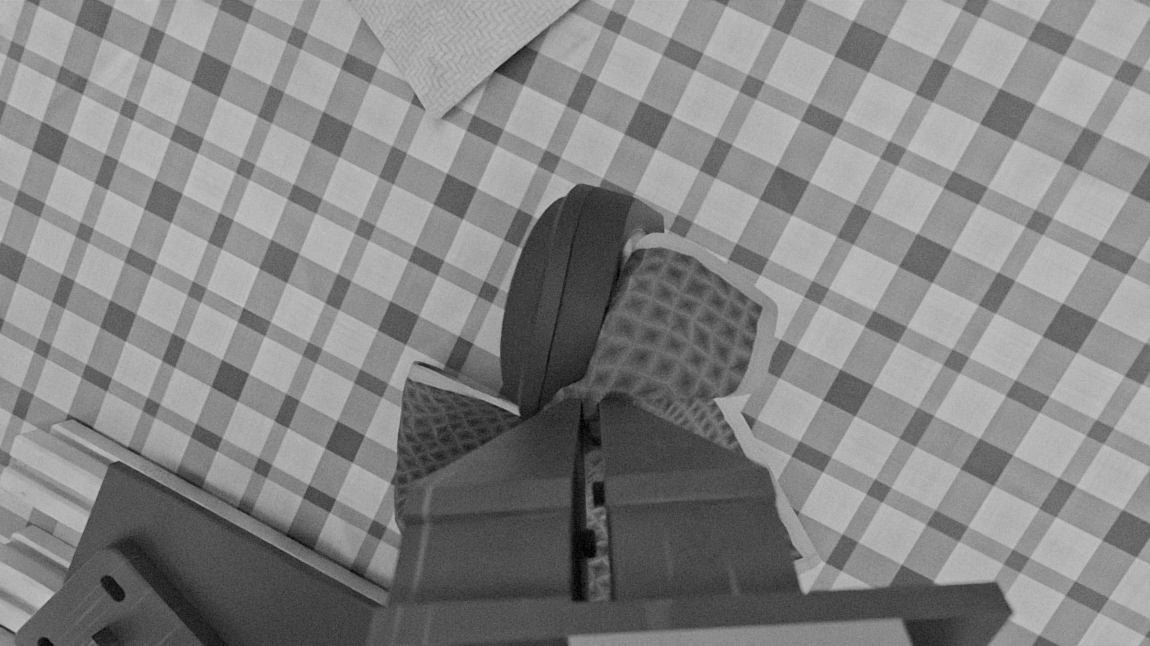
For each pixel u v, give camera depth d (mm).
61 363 319
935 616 74
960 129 258
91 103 303
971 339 266
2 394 325
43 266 315
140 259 308
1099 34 249
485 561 86
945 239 263
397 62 275
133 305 311
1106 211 255
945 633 77
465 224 287
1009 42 253
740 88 267
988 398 268
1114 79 250
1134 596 269
